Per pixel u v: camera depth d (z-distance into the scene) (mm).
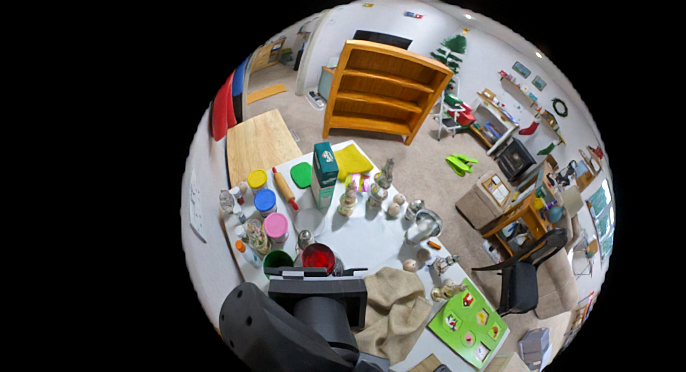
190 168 142
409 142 1962
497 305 1407
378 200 548
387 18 1299
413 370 360
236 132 774
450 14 1349
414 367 367
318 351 64
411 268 487
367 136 1851
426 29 1774
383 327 385
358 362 71
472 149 2604
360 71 1205
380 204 595
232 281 271
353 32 1363
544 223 1243
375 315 418
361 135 1827
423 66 1362
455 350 422
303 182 523
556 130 1786
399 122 1893
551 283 1236
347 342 119
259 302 60
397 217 598
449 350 428
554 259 1151
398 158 1842
